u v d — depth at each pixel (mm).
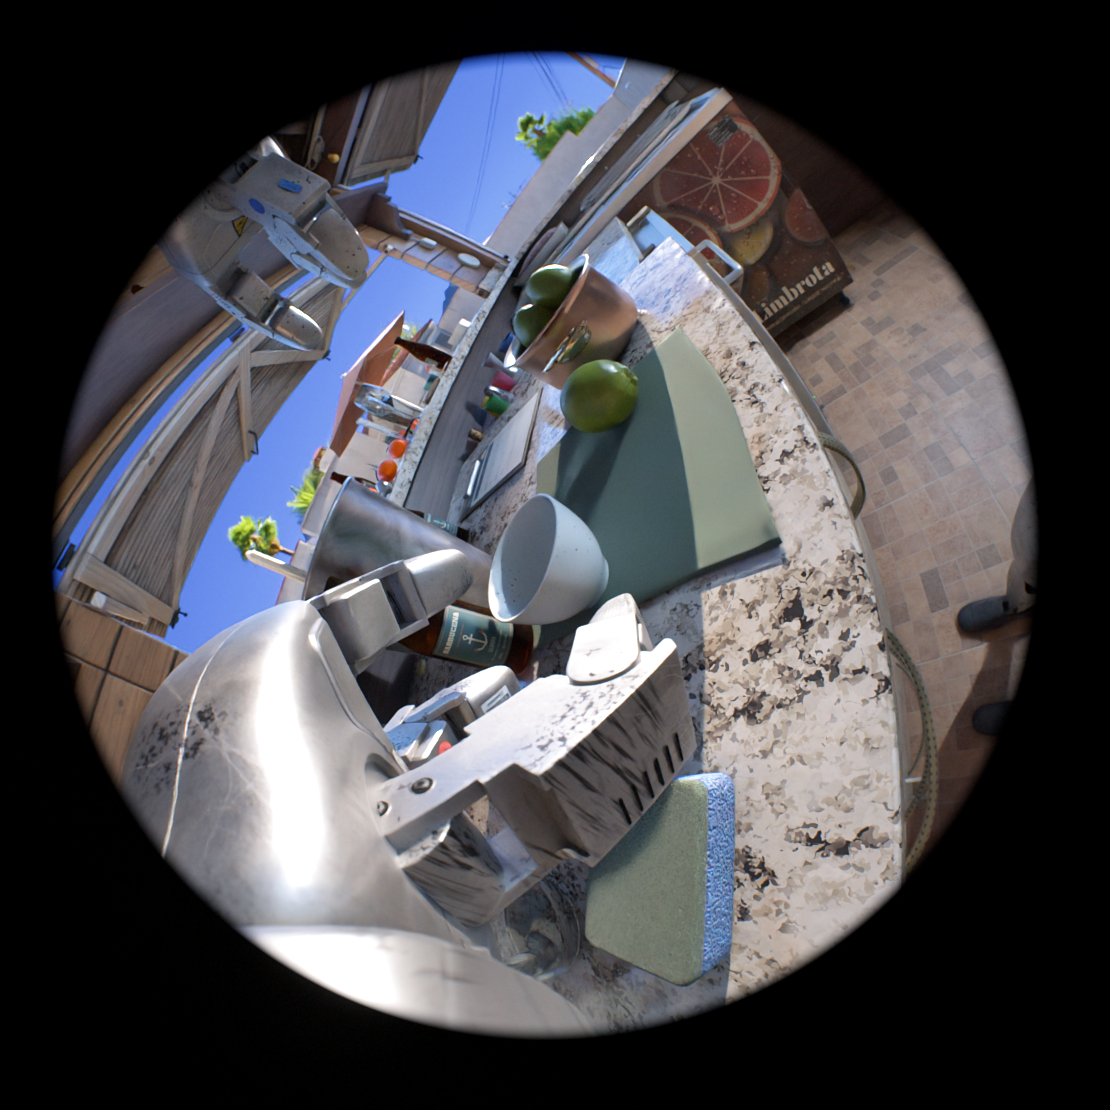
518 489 473
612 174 849
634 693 51
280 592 9496
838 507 125
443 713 138
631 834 120
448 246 1294
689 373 247
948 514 530
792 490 150
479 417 985
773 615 141
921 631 535
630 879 107
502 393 923
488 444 705
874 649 94
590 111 7278
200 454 724
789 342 1134
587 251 853
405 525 373
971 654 408
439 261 1209
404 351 13270
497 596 268
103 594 314
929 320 586
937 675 465
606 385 264
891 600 632
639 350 329
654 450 257
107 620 306
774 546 152
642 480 259
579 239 912
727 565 174
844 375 886
